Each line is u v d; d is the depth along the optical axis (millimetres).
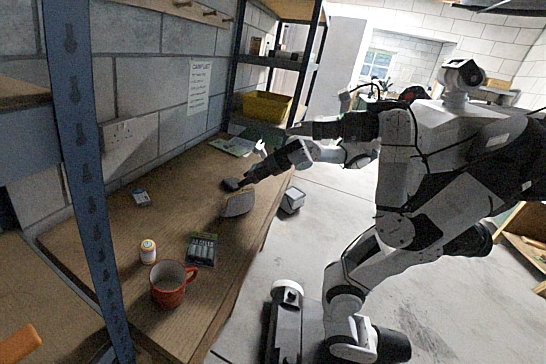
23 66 465
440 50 5485
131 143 861
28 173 156
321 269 1595
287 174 1114
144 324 441
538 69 2392
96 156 206
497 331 1140
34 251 469
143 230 686
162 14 796
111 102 722
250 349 1084
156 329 435
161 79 901
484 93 3003
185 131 1189
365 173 3144
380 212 503
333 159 828
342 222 2109
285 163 801
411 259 605
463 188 372
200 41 1057
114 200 798
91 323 354
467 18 2828
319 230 1984
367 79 6781
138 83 799
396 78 6299
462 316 1232
